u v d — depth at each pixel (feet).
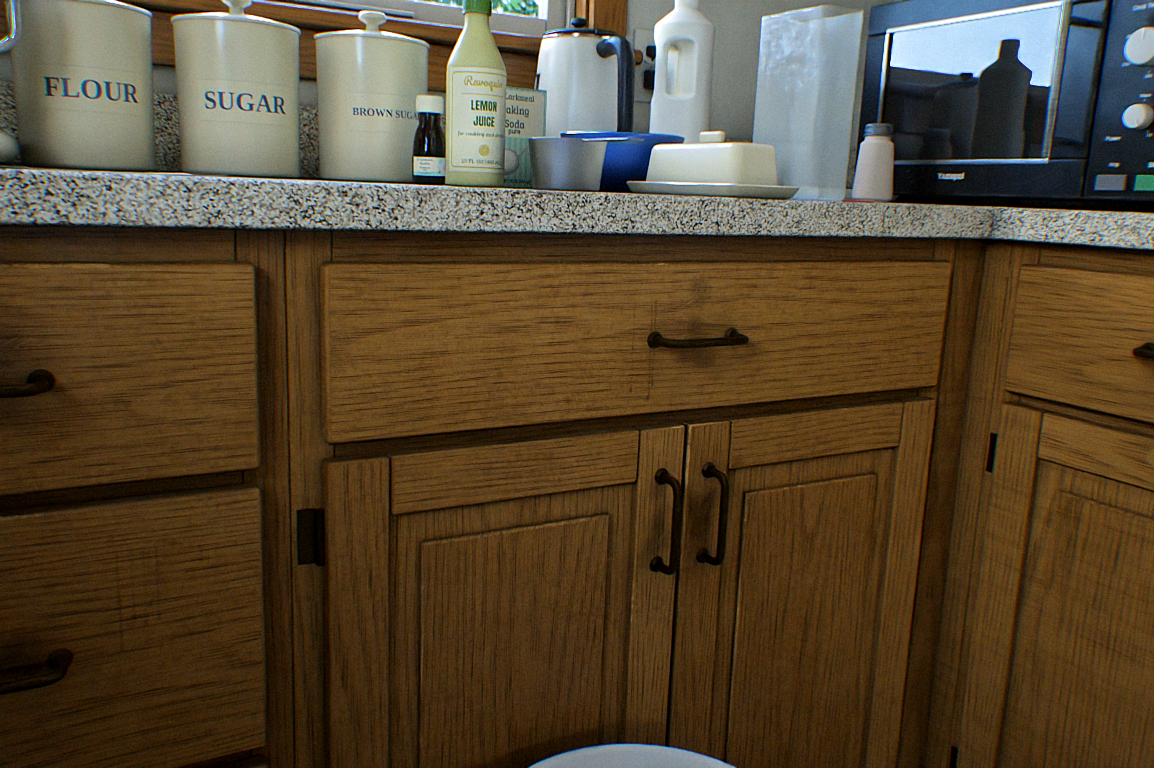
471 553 2.939
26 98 3.223
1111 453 3.452
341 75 3.683
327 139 3.774
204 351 2.434
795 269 3.354
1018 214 3.674
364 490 2.718
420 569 2.890
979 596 3.978
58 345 2.271
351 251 2.637
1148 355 3.202
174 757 2.597
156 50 4.011
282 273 2.556
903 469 3.833
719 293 3.209
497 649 3.053
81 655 2.429
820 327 3.465
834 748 3.962
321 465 2.710
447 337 2.754
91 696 2.461
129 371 2.357
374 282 2.617
